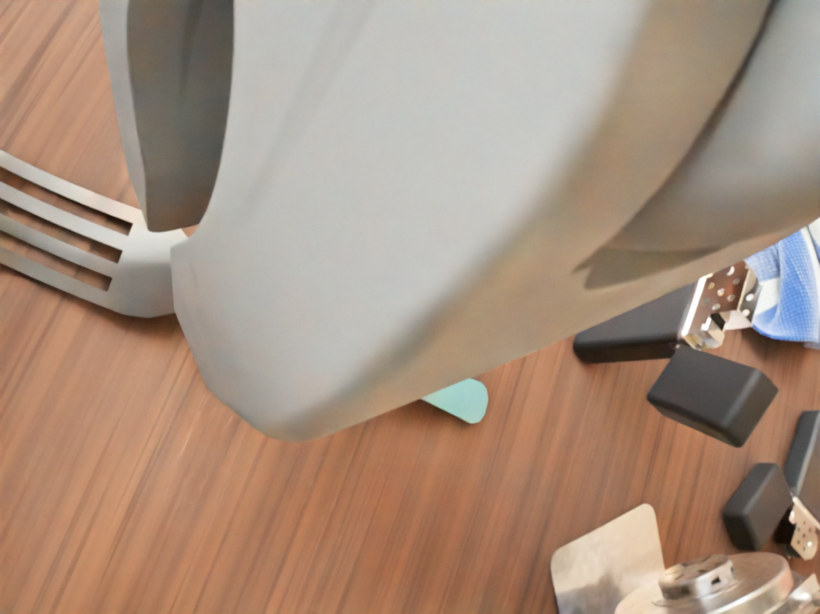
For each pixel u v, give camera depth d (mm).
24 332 160
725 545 264
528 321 62
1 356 156
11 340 158
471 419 212
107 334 169
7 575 148
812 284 288
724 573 197
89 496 160
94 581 157
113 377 168
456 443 212
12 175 164
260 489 181
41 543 153
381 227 51
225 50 99
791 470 285
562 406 234
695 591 196
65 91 173
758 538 258
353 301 56
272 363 72
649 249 52
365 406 63
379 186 50
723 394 181
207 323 94
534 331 68
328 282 59
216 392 110
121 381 169
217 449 177
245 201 68
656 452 253
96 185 174
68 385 163
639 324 221
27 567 151
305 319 63
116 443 166
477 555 209
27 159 166
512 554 215
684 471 259
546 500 225
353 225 54
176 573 167
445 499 207
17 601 148
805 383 308
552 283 53
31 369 159
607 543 233
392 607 192
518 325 62
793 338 276
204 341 102
